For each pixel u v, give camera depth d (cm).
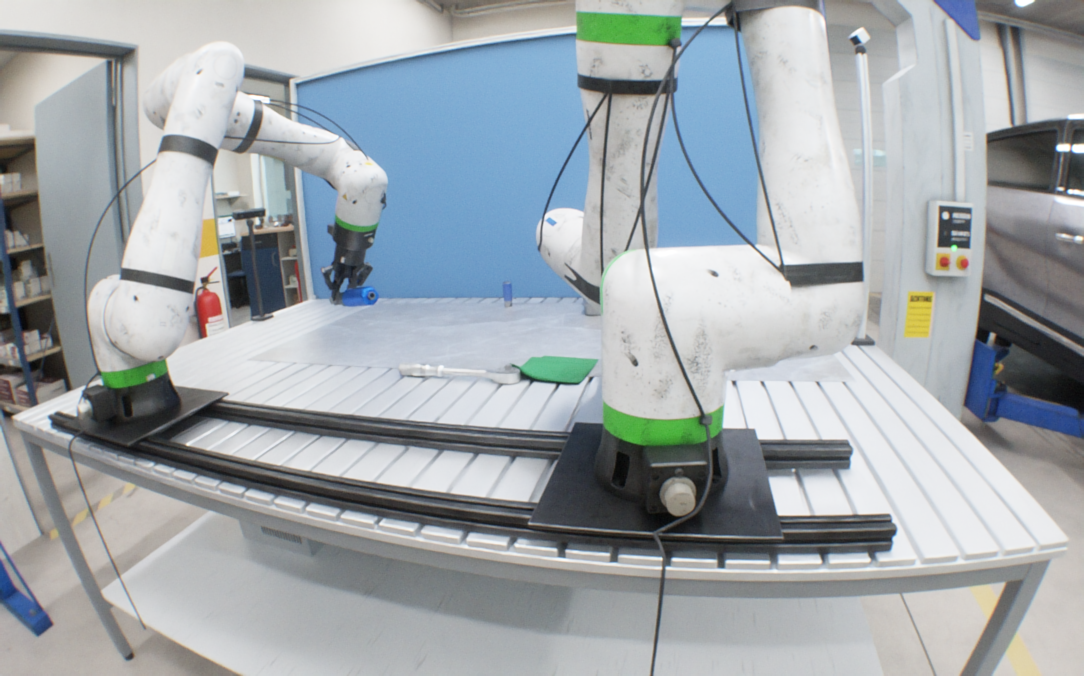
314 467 72.8
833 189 49.5
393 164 184.8
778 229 52.9
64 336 258.1
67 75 235.8
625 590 52.9
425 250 189.8
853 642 87.3
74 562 97.9
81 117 211.9
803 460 62.6
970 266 177.4
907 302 189.2
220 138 73.4
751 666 87.8
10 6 125.3
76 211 228.0
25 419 86.6
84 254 233.0
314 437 81.5
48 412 91.3
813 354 53.8
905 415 73.1
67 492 191.8
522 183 174.5
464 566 57.7
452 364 115.4
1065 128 167.4
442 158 179.5
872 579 45.1
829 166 49.6
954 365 188.8
